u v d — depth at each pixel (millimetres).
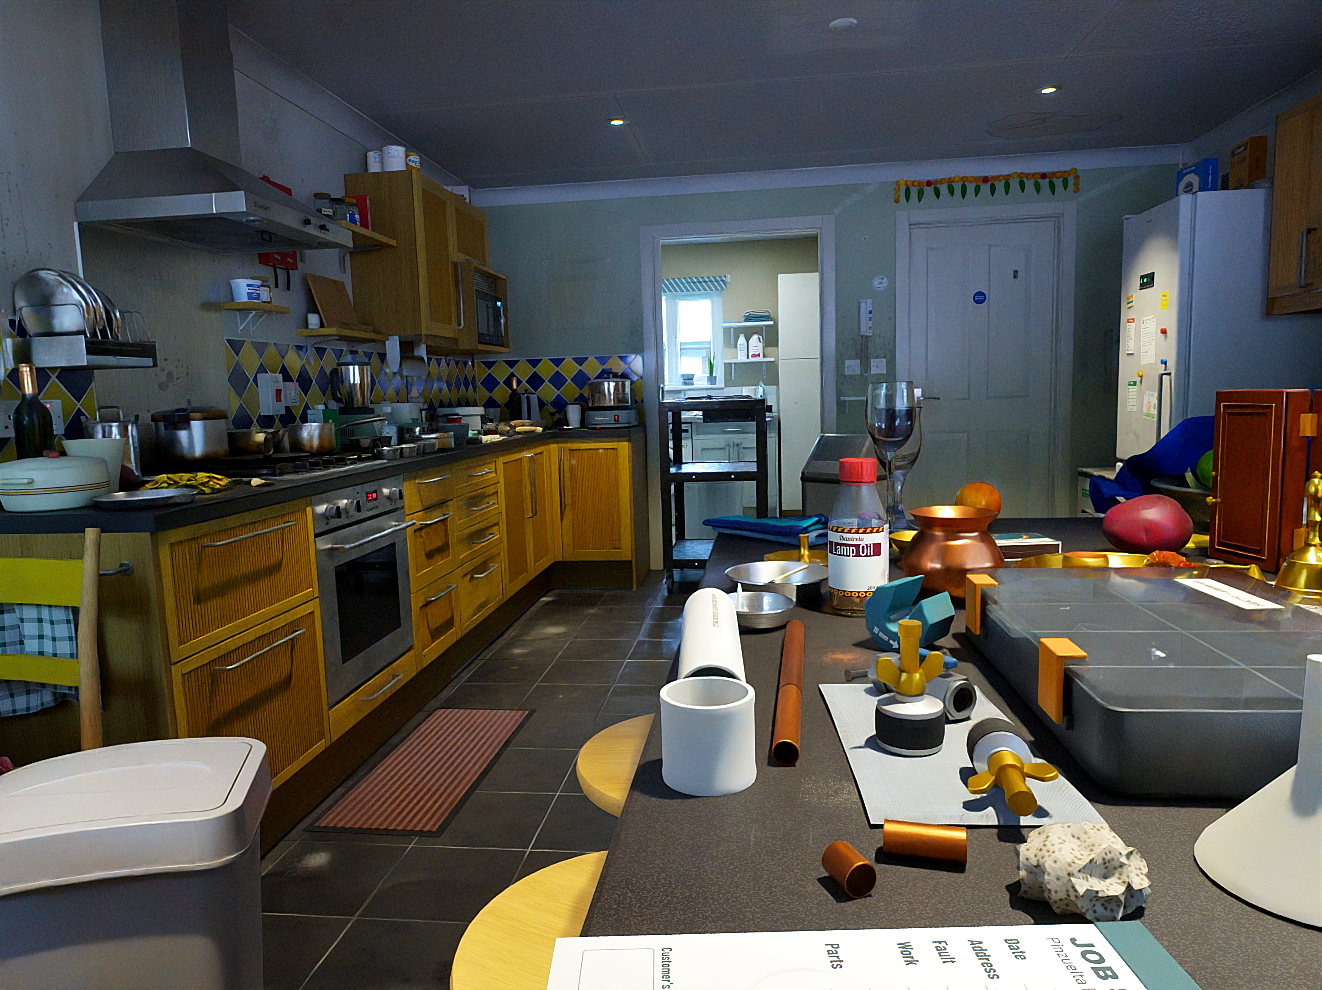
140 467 2322
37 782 1214
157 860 1102
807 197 5125
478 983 690
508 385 5486
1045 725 513
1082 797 422
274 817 2228
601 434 4828
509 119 3968
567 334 5406
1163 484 1124
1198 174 3868
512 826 2284
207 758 1294
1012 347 5175
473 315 4247
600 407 5008
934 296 5195
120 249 2474
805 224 5130
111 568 1741
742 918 339
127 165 2410
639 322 5341
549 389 5456
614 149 4513
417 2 2767
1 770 1449
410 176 3780
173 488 2028
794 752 486
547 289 5388
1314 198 3144
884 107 3972
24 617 1704
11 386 2112
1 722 1819
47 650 1715
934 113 4085
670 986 290
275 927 1878
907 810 413
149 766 1265
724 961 302
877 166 5000
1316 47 3408
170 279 2680
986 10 2967
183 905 1137
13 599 1655
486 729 2940
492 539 3855
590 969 300
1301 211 3259
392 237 3824
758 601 791
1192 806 416
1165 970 289
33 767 1285
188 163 2377
